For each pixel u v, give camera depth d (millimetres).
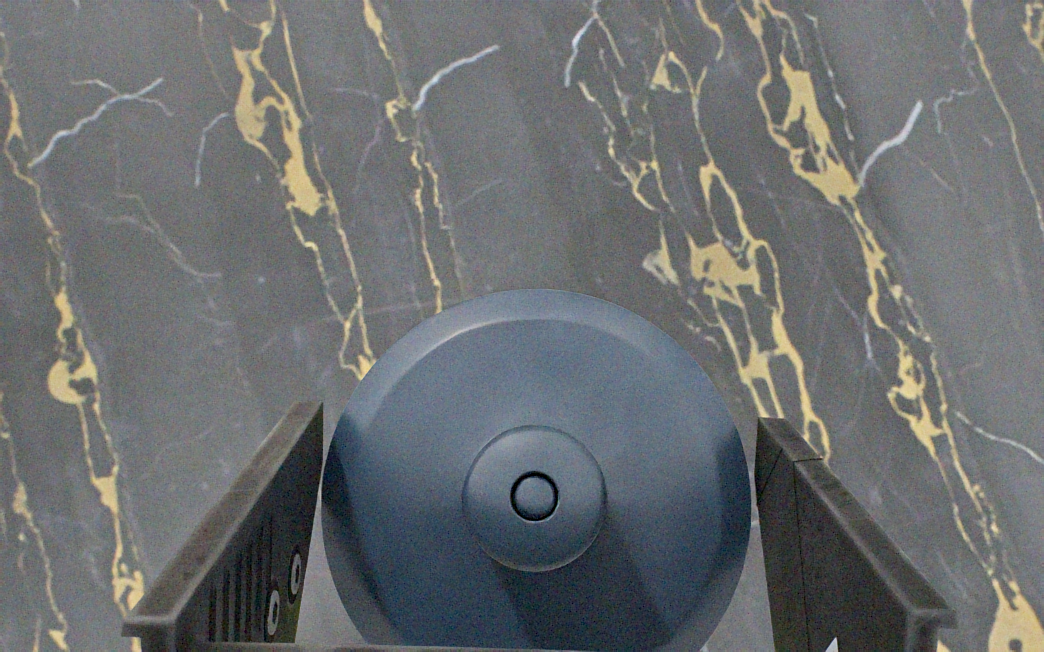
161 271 413
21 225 416
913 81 421
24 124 422
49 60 426
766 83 422
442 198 416
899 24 425
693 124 420
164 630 108
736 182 416
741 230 413
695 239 413
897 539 395
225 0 429
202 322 409
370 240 414
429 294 410
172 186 418
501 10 427
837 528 141
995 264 410
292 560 164
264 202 416
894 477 398
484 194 416
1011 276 409
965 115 419
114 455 402
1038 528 395
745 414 402
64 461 402
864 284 409
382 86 423
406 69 424
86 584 395
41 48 426
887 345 406
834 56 423
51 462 402
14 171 419
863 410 402
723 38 425
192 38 427
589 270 411
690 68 423
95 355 408
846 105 420
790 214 414
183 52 426
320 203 416
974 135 418
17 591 395
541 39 425
